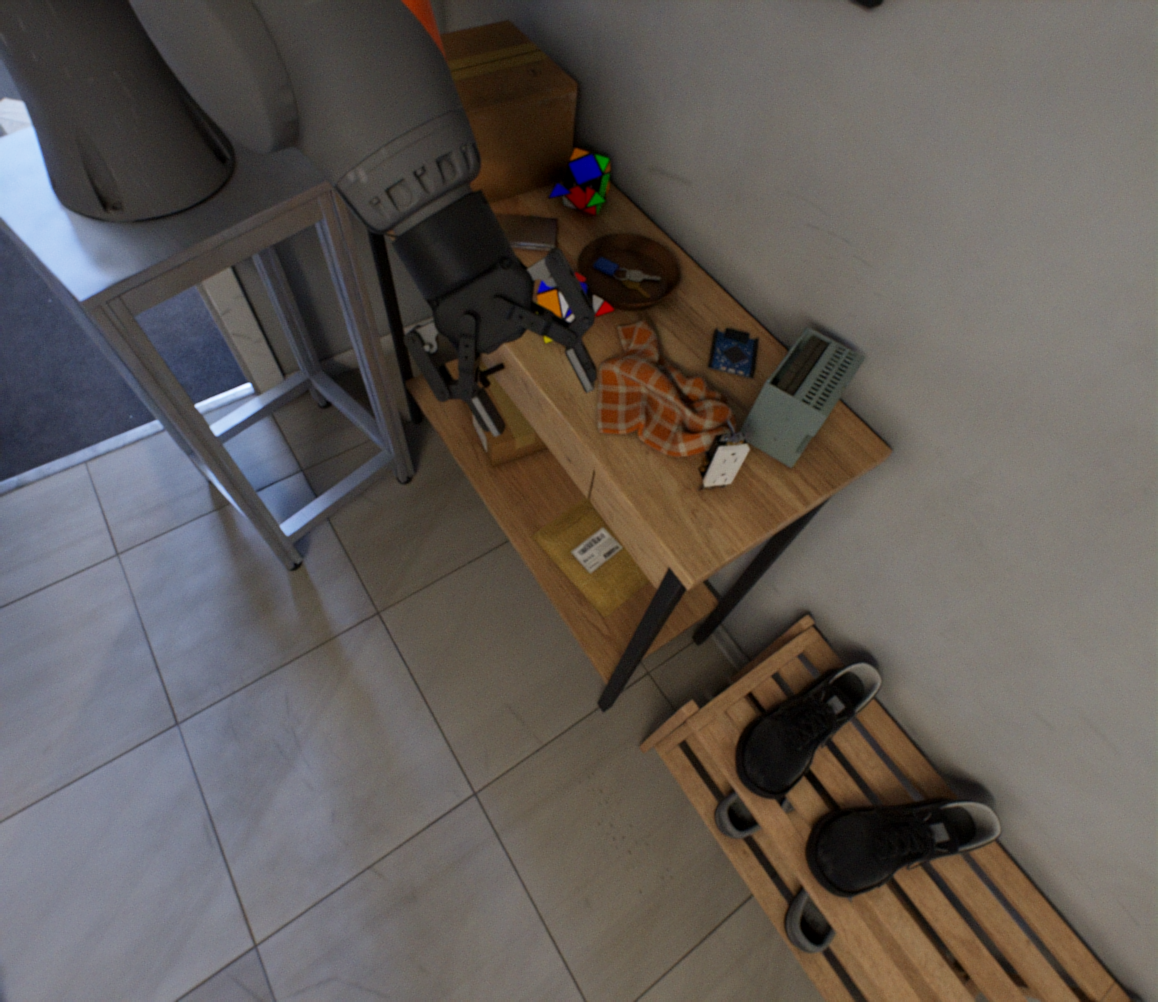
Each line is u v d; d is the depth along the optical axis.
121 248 0.807
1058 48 0.485
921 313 0.678
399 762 1.292
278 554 1.389
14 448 1.596
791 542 1.061
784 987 1.148
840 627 1.053
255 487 1.588
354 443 1.674
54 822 1.198
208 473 1.442
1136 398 0.546
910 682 0.966
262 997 1.090
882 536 0.876
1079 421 0.593
